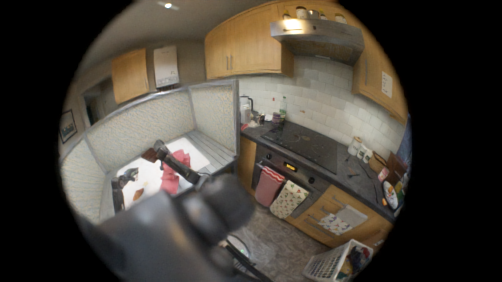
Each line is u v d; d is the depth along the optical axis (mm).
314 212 547
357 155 487
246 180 1130
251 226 943
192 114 1223
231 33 692
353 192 279
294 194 563
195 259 57
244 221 146
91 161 329
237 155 862
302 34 264
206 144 1041
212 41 927
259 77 1084
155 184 599
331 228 391
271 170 698
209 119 1005
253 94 1271
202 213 125
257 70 771
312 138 726
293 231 812
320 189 478
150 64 1036
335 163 463
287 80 861
